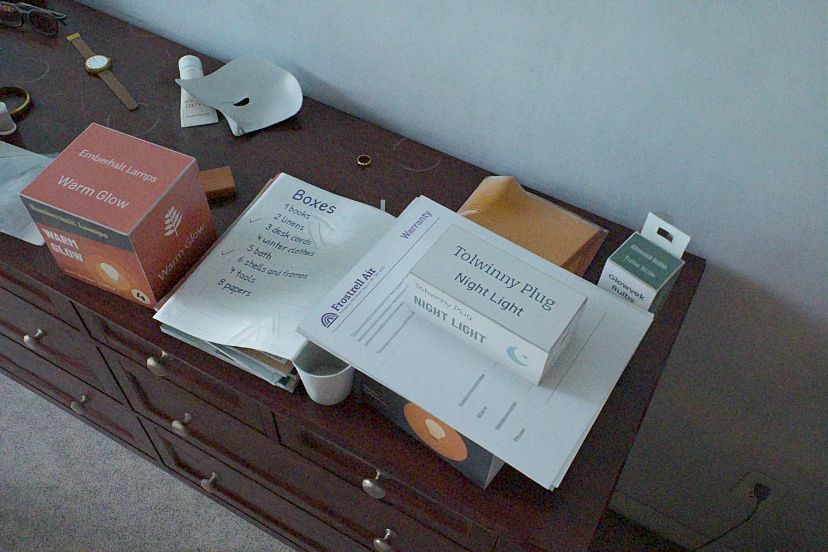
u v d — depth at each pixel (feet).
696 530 5.330
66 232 2.941
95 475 5.705
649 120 3.141
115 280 3.092
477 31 3.258
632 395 2.986
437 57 3.471
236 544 5.429
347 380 2.789
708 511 5.075
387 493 3.384
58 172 2.931
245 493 4.820
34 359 4.994
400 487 3.321
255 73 3.968
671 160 3.227
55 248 3.094
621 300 2.504
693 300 3.750
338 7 3.559
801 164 2.940
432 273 2.299
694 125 3.052
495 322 2.204
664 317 3.219
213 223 3.315
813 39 2.591
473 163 3.842
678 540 5.491
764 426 4.162
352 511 3.934
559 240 3.414
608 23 2.925
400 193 3.606
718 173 3.156
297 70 4.014
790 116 2.825
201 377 3.624
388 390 2.714
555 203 3.600
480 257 2.343
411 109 3.793
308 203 3.366
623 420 2.918
